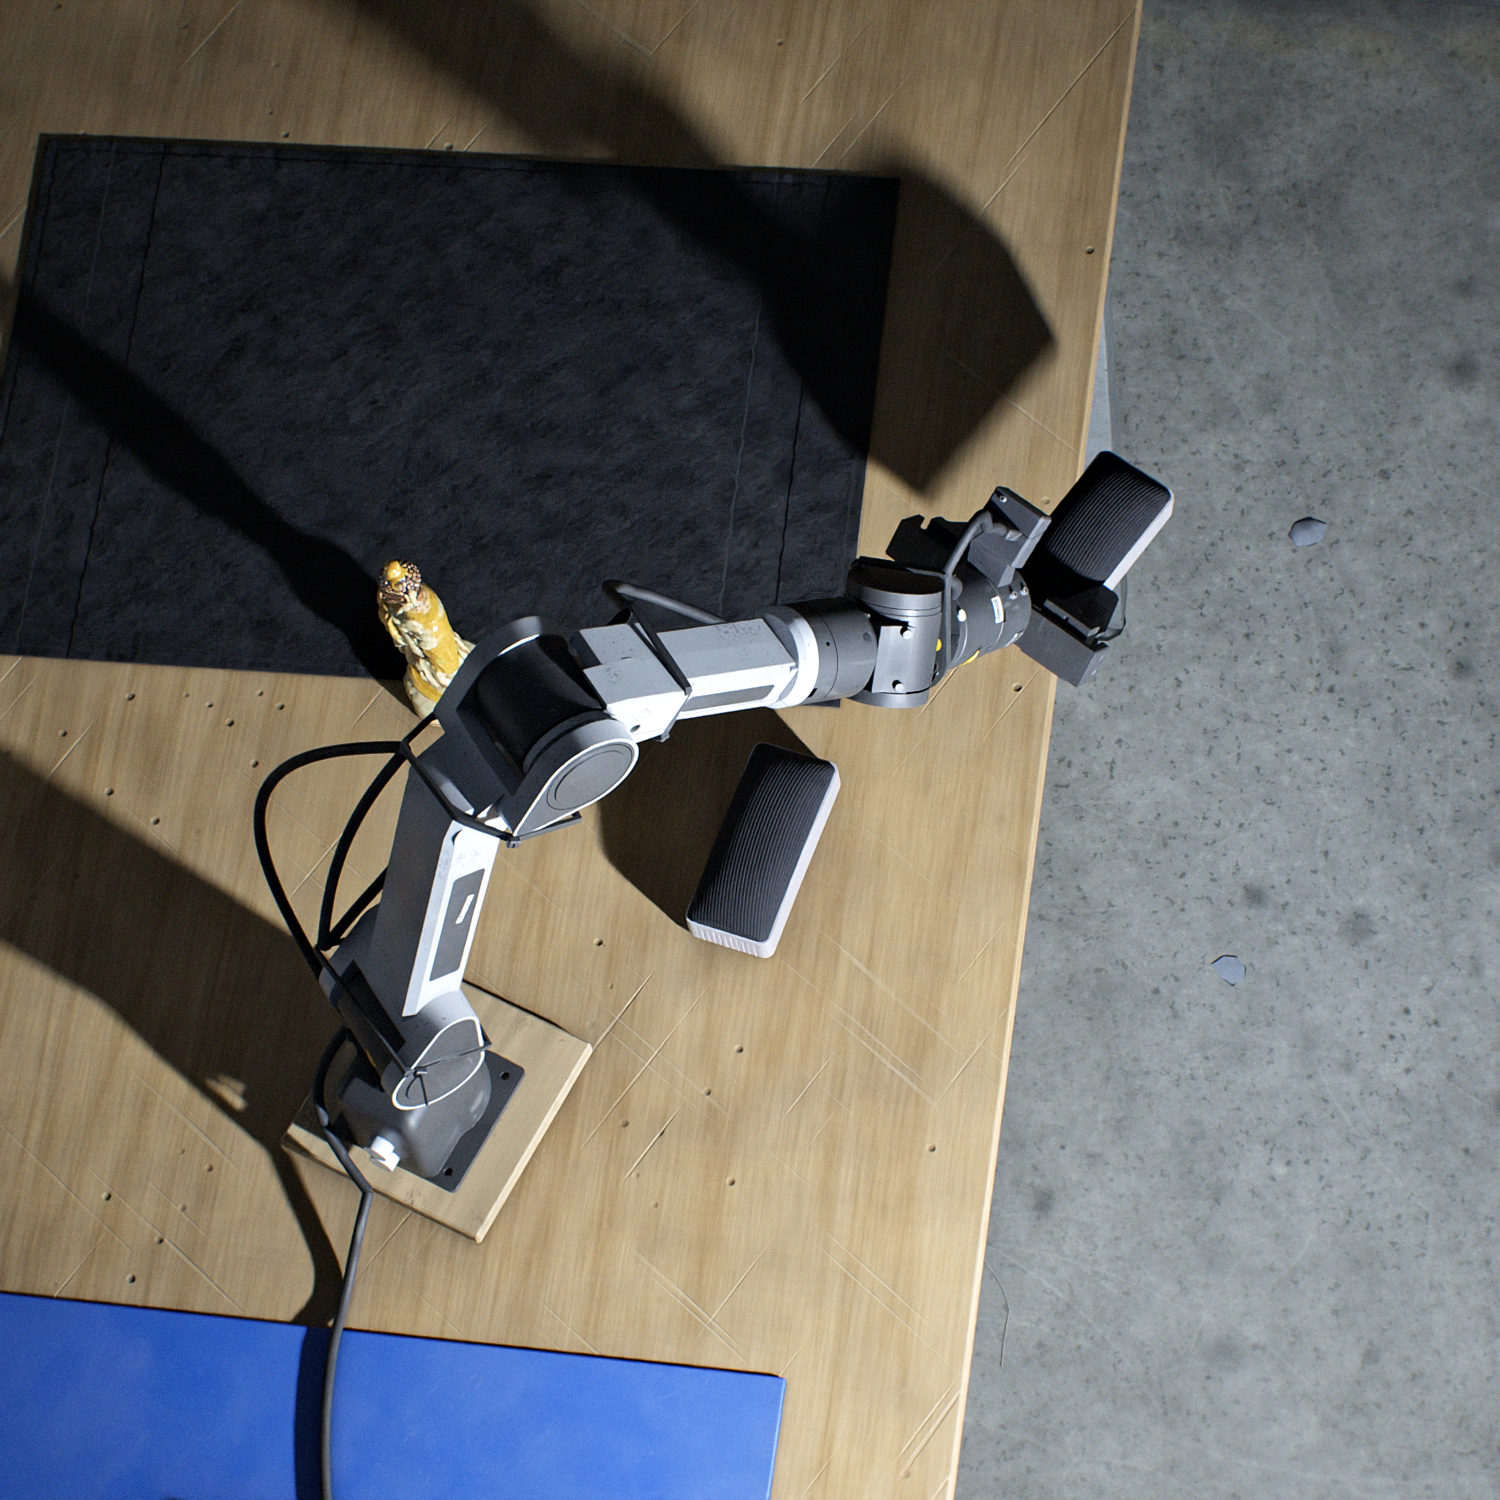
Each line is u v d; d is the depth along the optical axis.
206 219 3.068
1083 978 3.738
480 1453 2.677
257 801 2.588
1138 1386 3.586
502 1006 2.788
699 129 3.058
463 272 3.028
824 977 2.787
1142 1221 3.644
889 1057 2.760
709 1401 2.675
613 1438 2.672
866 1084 2.754
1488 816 3.760
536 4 3.115
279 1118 2.787
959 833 2.818
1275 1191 3.642
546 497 2.948
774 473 2.938
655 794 2.852
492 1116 2.754
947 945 2.787
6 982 2.846
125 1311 2.739
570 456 2.959
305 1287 2.738
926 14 3.077
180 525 2.969
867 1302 2.696
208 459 2.988
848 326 2.978
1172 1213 3.644
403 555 2.942
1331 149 4.047
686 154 3.050
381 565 2.940
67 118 3.117
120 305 3.046
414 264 3.035
